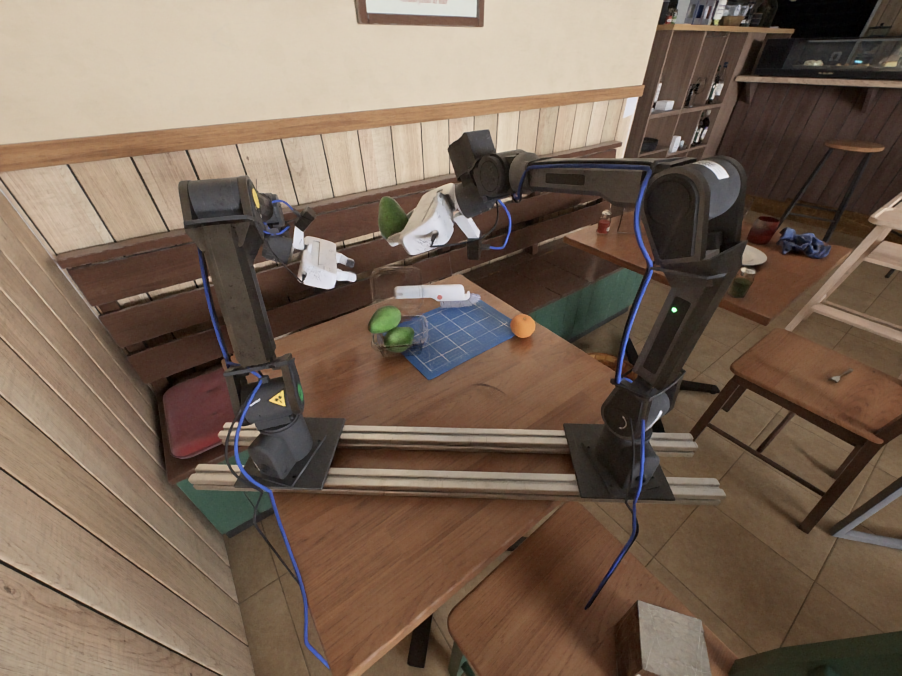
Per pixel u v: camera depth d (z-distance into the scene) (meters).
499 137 1.541
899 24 3.893
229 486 0.589
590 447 0.605
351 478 0.579
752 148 3.509
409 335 0.838
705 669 0.527
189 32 0.871
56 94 0.800
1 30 0.721
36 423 0.577
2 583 0.401
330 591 0.483
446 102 1.329
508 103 1.464
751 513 1.300
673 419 1.633
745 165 3.599
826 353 1.279
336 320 0.972
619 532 1.254
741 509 1.312
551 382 0.783
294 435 0.560
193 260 1.070
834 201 3.201
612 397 0.496
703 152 3.604
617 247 1.311
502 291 1.661
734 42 3.131
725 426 1.600
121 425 0.872
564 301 1.729
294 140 1.108
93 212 0.927
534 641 0.664
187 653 0.699
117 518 0.676
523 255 1.950
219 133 0.982
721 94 3.329
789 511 1.304
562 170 0.449
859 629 1.039
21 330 0.651
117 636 0.536
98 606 0.527
